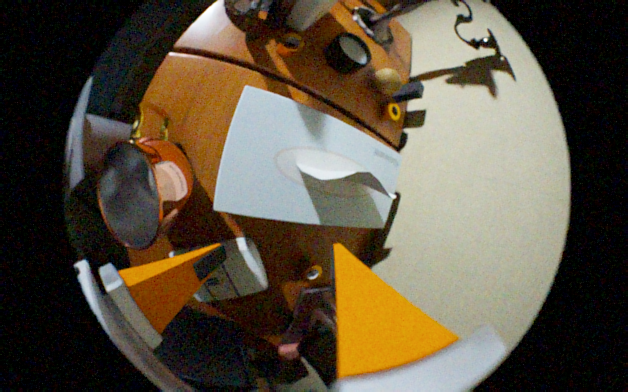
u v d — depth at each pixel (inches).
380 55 8.80
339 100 8.11
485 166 5.29
